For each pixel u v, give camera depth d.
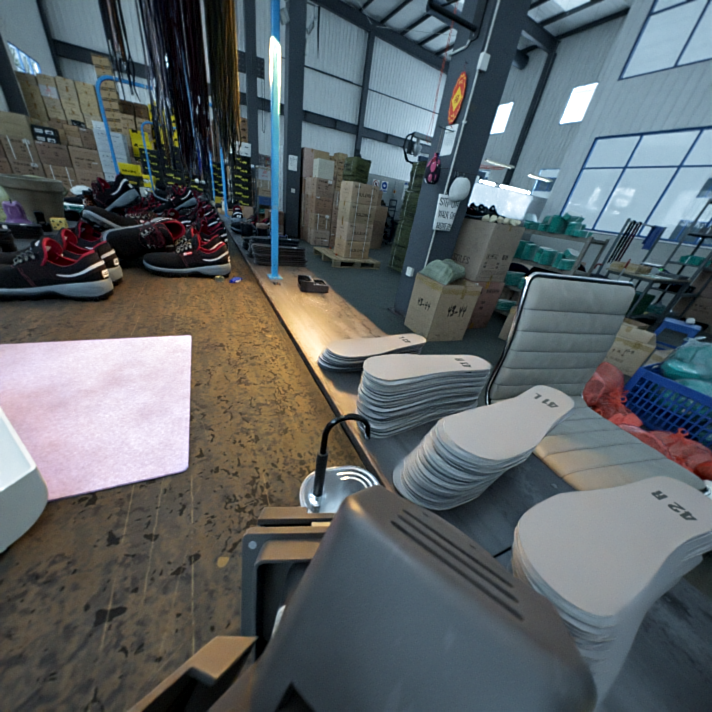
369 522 0.063
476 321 3.267
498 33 2.089
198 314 0.800
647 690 0.248
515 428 0.354
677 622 0.297
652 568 0.235
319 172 6.438
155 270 1.025
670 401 1.867
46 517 0.302
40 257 0.699
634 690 0.247
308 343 0.737
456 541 0.077
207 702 0.077
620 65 6.332
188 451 0.398
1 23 8.504
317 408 0.516
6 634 0.225
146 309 0.782
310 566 0.069
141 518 0.314
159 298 0.862
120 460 0.368
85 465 0.355
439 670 0.051
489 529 0.358
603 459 0.612
